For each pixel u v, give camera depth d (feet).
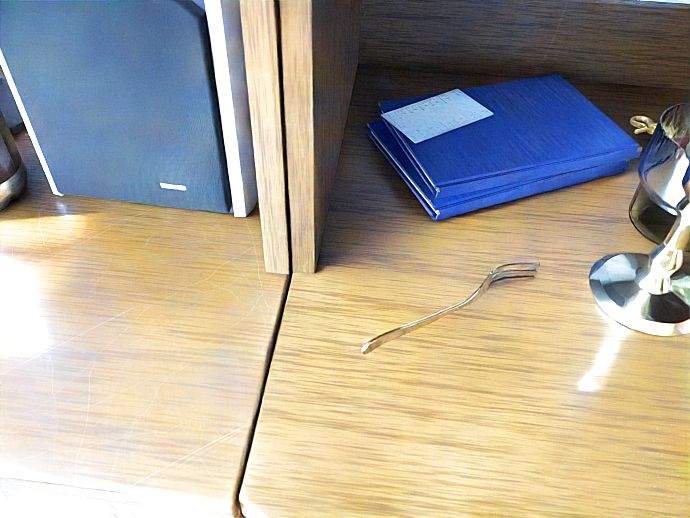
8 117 1.884
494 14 2.009
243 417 1.188
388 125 1.775
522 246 1.543
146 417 1.184
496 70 2.148
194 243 1.526
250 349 1.302
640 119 1.955
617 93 2.085
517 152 1.647
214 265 1.474
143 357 1.282
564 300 1.419
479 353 1.308
